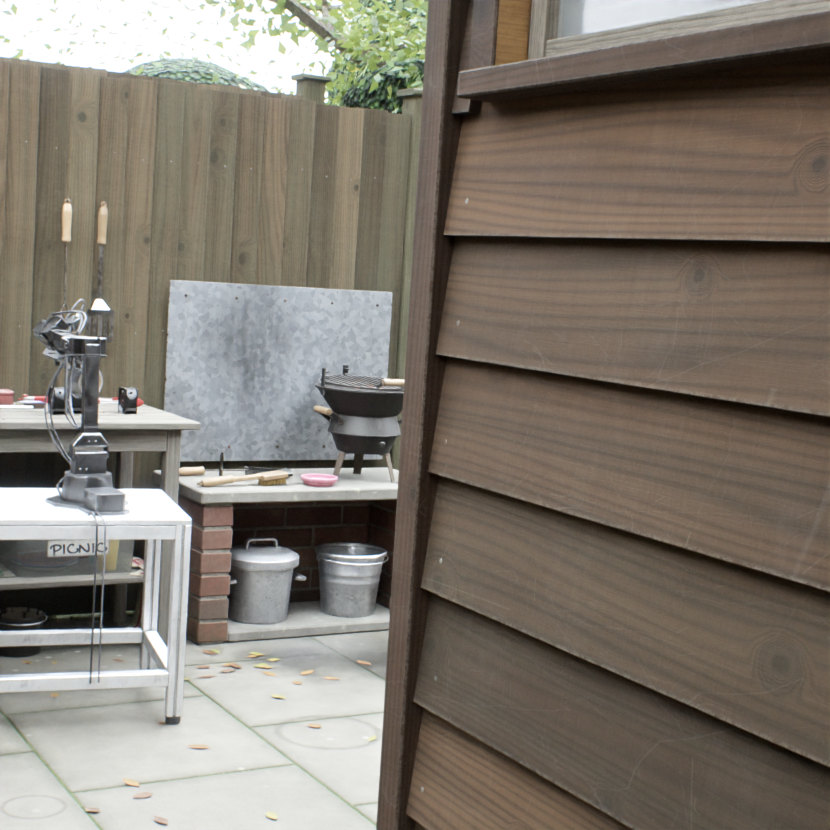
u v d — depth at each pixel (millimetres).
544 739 1355
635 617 1243
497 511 1442
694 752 1182
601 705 1290
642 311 1240
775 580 1109
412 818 1560
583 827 1313
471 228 1467
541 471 1362
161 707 3969
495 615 1423
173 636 3797
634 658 1238
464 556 1483
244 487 4695
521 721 1389
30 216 4658
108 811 3209
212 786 3400
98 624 4677
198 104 4899
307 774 3525
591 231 1292
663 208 1210
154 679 3795
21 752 3553
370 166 5251
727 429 1153
